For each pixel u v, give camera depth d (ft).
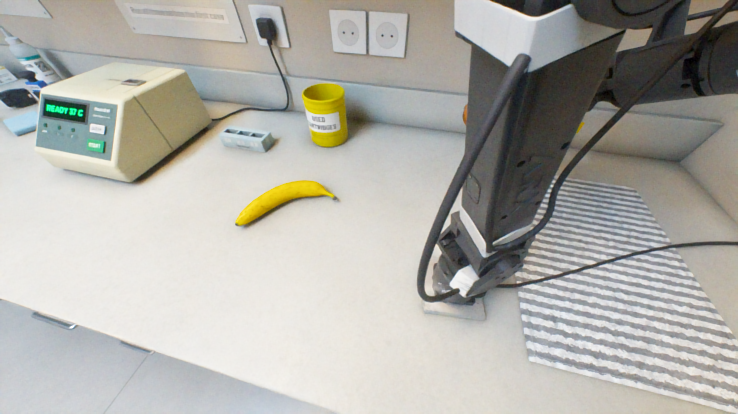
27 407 3.139
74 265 1.289
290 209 1.552
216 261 1.305
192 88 1.945
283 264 1.294
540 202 0.652
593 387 0.946
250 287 1.210
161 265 1.289
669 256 1.317
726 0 1.306
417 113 2.112
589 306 1.139
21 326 3.782
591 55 0.355
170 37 2.235
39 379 3.335
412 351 1.025
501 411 0.897
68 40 2.538
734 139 1.581
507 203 0.596
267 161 1.879
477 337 1.061
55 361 3.474
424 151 1.969
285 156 1.921
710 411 0.900
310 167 1.832
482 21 0.355
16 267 1.281
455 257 1.041
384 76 2.016
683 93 0.740
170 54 2.361
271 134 1.981
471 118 0.546
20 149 1.976
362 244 1.378
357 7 1.724
